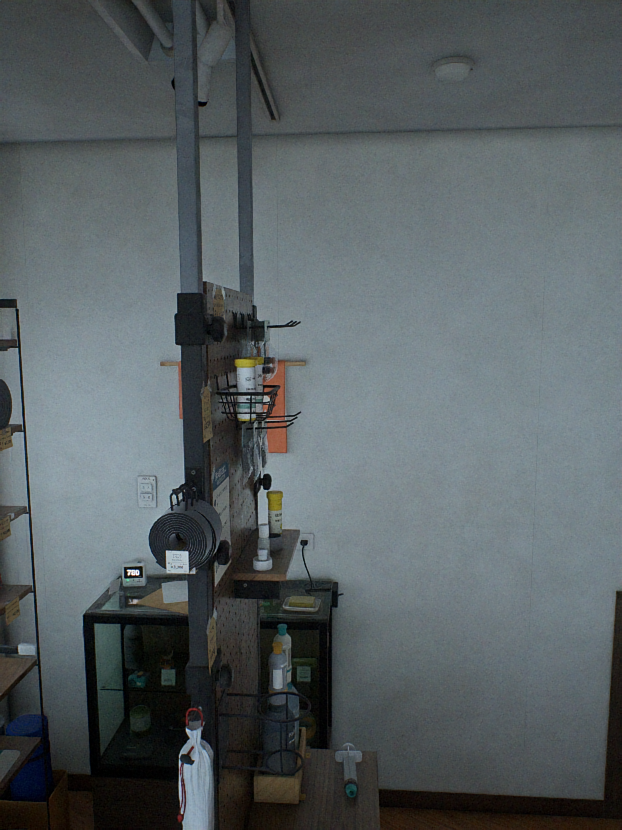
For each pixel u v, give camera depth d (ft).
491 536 7.891
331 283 7.638
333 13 4.588
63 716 8.653
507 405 7.669
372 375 7.744
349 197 7.494
